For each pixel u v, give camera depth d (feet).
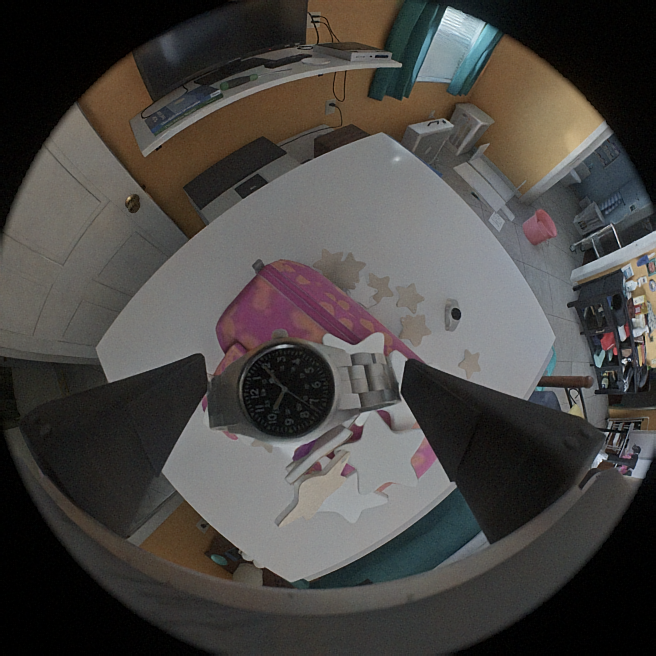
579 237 6.212
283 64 1.135
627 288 2.730
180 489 1.545
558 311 5.414
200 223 3.724
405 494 1.683
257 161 2.492
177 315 1.750
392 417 0.630
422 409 0.258
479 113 4.011
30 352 1.265
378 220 1.967
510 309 1.962
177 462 1.585
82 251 1.622
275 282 0.704
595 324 4.731
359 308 0.851
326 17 0.781
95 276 2.127
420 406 0.264
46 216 0.718
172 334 1.728
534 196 5.263
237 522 1.548
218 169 2.444
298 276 0.761
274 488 1.629
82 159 0.739
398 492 1.683
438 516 2.630
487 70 2.333
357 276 1.805
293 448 1.687
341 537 1.592
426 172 2.103
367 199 1.991
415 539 2.473
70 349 2.297
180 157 2.188
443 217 2.029
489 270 1.994
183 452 1.605
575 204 6.689
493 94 3.161
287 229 1.901
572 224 6.263
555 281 5.559
